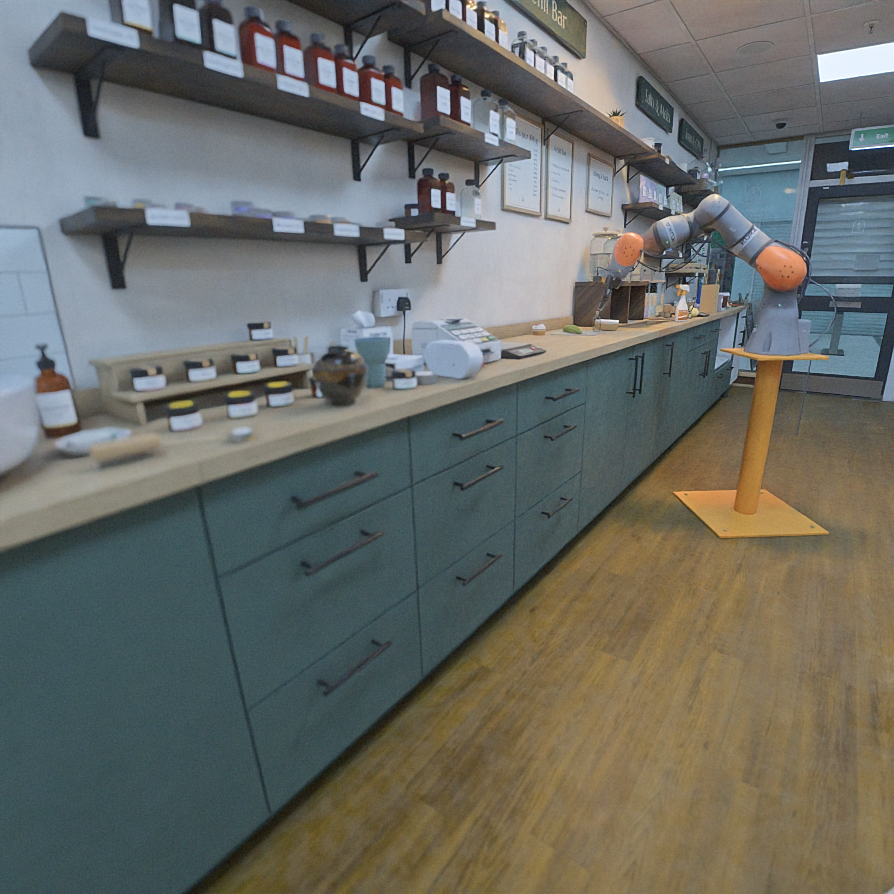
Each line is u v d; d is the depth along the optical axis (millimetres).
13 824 633
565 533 2067
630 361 2359
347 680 1140
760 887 938
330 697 1104
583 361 1907
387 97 1365
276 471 891
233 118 1190
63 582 646
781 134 4661
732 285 12176
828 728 1287
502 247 2223
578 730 1330
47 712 652
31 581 615
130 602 722
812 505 2609
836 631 1655
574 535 2156
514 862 1014
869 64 3035
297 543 957
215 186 1189
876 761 1182
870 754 1202
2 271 898
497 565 1632
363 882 983
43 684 643
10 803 628
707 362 3737
